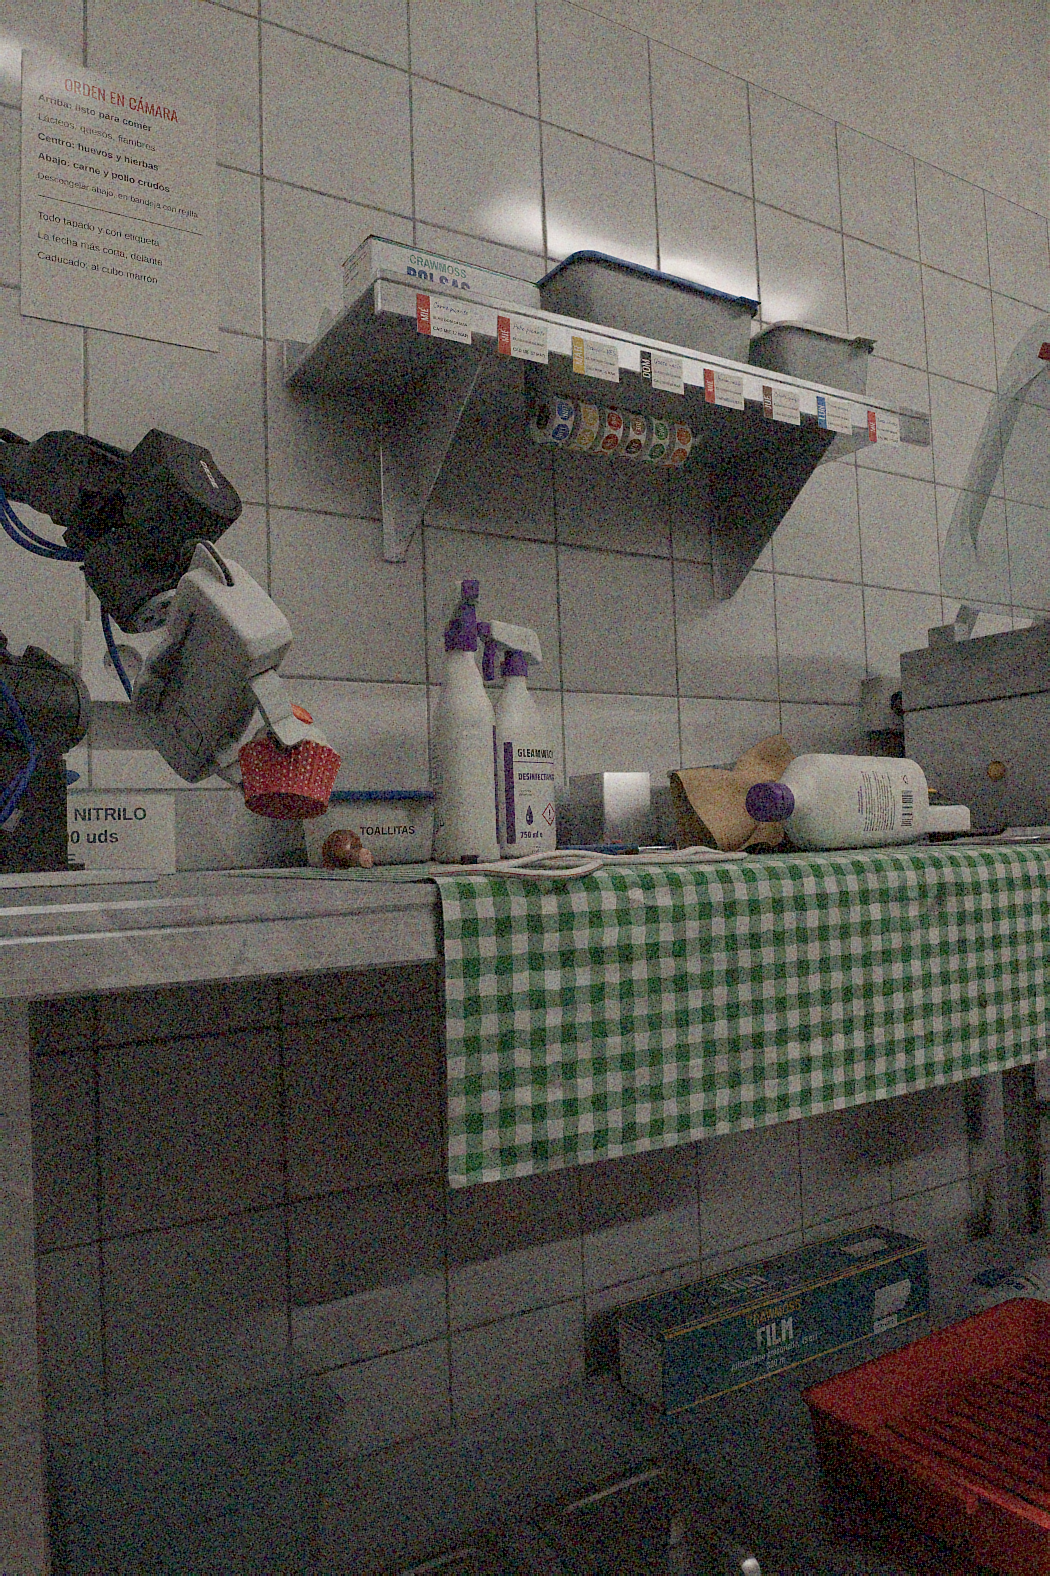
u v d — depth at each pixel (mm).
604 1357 1453
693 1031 636
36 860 785
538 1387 1397
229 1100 1213
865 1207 1726
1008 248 2082
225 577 673
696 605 1612
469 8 1464
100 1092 1143
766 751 1188
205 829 1181
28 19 1163
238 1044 1222
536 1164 577
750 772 1182
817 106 1819
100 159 1194
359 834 1126
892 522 1853
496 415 1414
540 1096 580
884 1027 721
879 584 1826
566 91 1542
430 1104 1341
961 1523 997
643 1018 618
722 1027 647
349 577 1325
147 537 718
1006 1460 1111
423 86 1419
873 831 1019
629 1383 1333
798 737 1706
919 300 1928
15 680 783
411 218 1398
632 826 1356
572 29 1555
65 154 1175
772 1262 1477
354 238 1354
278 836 1224
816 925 692
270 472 1280
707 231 1669
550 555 1481
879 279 1875
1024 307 2097
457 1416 1335
